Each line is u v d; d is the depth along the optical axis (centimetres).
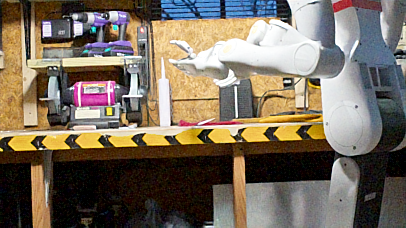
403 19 157.5
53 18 260.6
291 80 266.5
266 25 171.6
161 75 260.0
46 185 184.7
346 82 133.4
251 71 138.8
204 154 191.9
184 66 163.0
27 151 190.4
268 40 166.0
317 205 193.0
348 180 137.5
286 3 271.3
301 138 181.0
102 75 260.3
